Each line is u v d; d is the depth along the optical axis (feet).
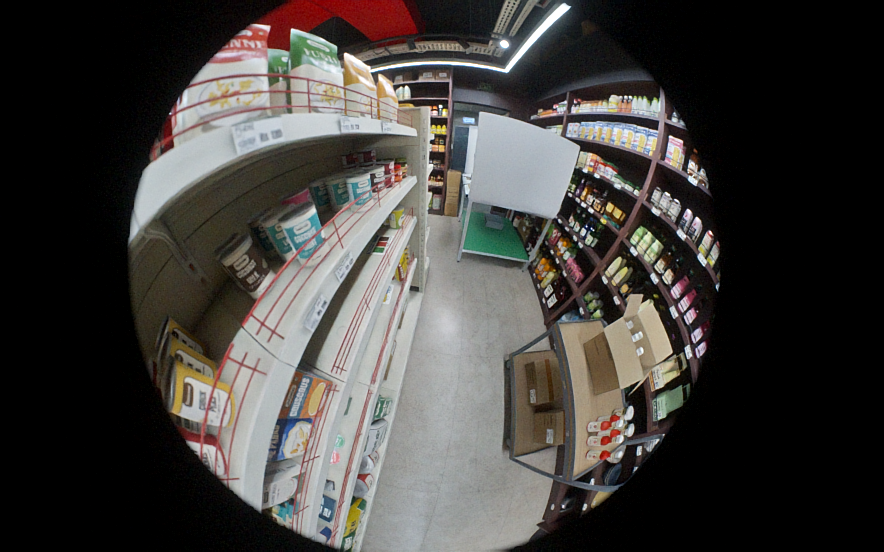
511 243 6.448
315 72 0.285
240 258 0.460
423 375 3.447
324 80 0.365
